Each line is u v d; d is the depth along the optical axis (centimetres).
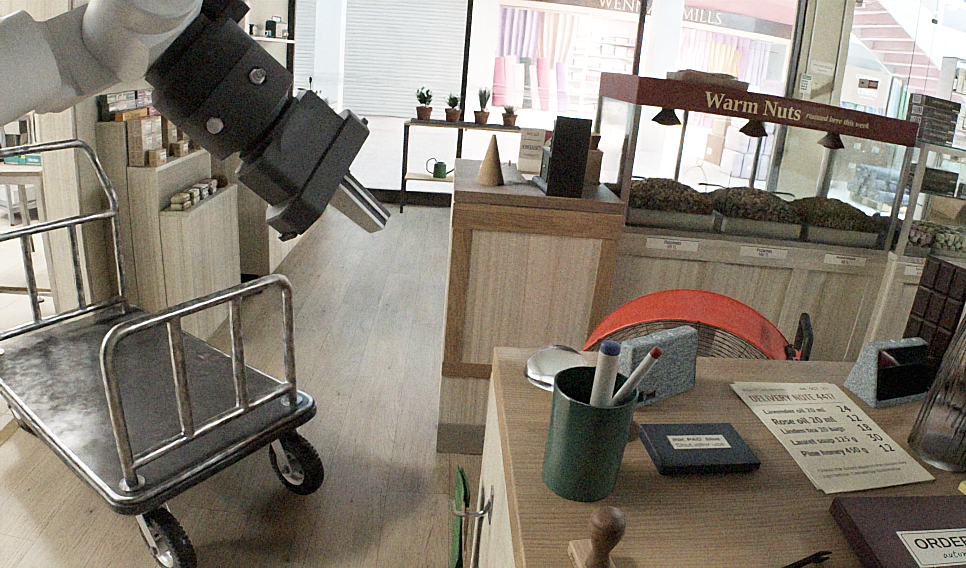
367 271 367.7
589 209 176.5
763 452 57.7
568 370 51.9
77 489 164.2
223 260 279.8
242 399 155.3
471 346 191.5
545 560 43.0
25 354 179.1
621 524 38.5
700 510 49.1
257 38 352.7
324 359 259.6
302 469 170.7
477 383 196.3
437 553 160.6
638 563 43.1
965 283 66.9
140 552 146.2
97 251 231.4
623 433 48.0
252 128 41.8
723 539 45.8
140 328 123.8
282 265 360.1
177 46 38.6
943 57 489.2
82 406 157.4
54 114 201.1
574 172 174.1
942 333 70.4
